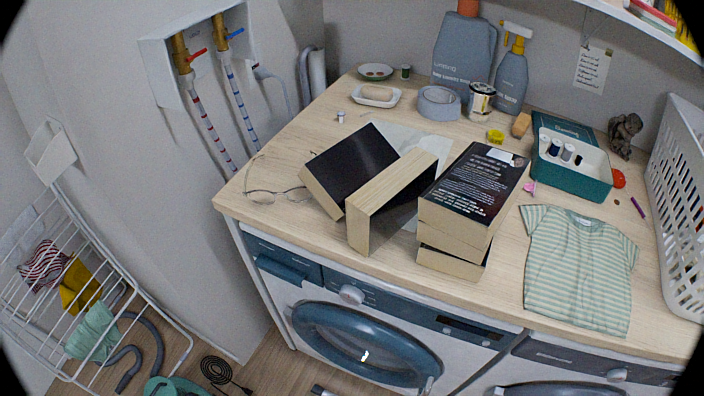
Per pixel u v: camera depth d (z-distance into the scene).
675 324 0.374
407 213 0.570
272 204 0.634
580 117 0.831
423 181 0.552
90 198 0.660
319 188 0.575
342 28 1.016
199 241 0.828
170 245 0.729
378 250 0.556
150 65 0.504
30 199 0.892
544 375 0.593
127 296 1.452
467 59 0.787
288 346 1.321
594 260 0.503
